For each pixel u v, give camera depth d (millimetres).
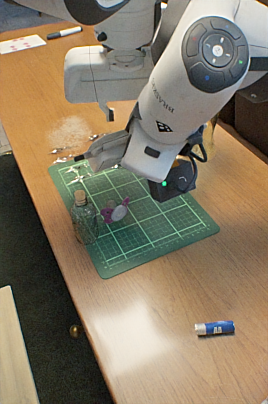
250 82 411
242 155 718
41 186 665
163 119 393
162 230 578
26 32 1242
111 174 683
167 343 448
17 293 1339
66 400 1073
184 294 496
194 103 345
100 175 681
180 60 323
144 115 427
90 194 643
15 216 1625
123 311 480
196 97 337
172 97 353
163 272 523
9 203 1686
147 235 571
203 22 321
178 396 404
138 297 494
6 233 1553
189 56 320
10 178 1816
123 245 558
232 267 527
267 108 1094
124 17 443
